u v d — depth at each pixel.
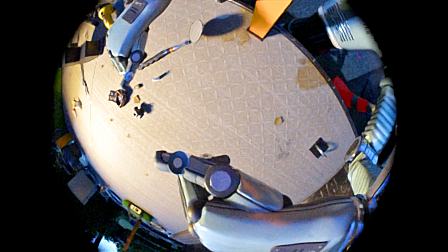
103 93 0.449
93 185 0.919
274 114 0.402
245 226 0.054
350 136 0.381
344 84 1.024
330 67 1.027
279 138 0.433
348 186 0.350
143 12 0.096
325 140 0.410
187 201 0.075
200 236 0.063
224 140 0.462
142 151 0.549
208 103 0.415
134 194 0.803
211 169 0.080
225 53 0.345
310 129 0.403
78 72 0.408
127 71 0.152
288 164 0.474
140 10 0.092
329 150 0.425
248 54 0.338
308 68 0.321
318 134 0.405
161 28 0.319
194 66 0.371
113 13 0.262
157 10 0.105
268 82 0.364
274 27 0.283
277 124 0.410
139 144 0.534
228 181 0.075
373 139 0.142
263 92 0.379
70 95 0.508
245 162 0.491
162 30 0.322
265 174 0.507
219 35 0.322
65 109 0.612
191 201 0.075
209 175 0.079
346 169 0.420
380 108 0.125
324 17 0.249
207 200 0.080
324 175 0.484
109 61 0.376
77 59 0.247
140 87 0.417
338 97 0.324
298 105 0.377
